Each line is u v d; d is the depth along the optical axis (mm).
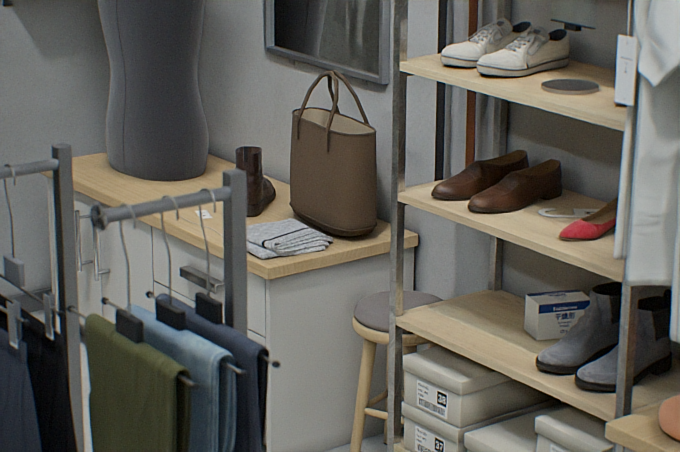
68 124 4874
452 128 3873
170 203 2267
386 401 4027
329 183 3941
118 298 4417
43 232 4911
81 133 4907
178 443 2246
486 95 3757
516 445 3479
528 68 3359
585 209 3450
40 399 2735
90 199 4446
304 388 3948
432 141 3940
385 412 3881
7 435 2703
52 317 2656
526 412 3665
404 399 3834
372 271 3987
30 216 4872
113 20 4395
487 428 3560
